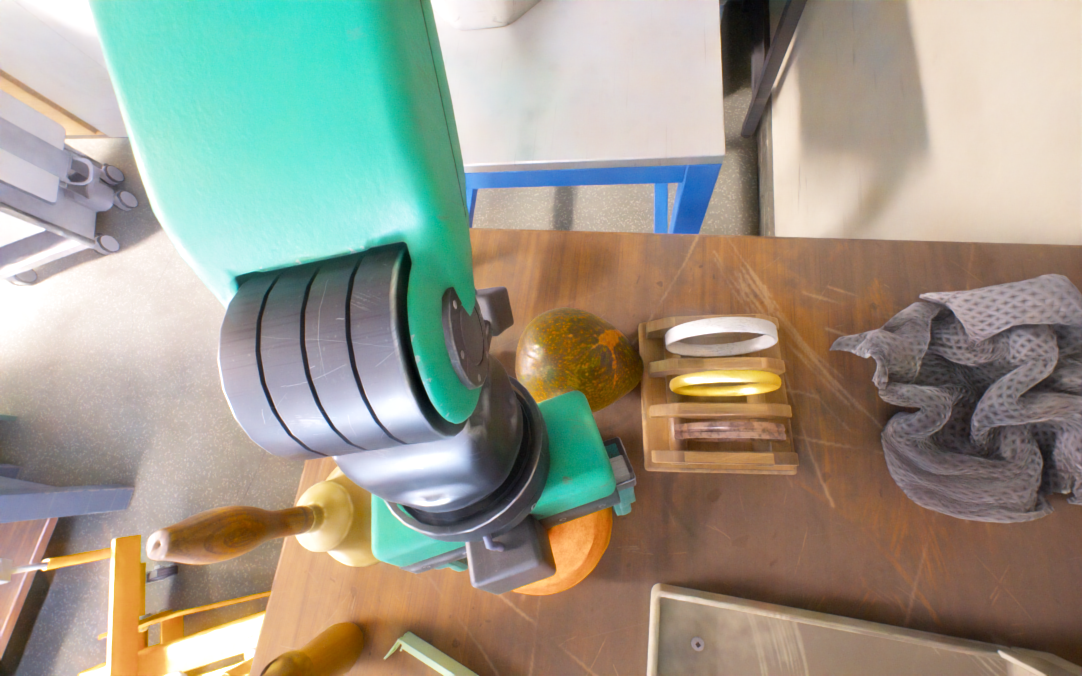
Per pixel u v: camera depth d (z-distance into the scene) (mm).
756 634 270
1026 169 416
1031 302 250
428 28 115
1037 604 255
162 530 191
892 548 275
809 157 969
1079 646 247
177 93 92
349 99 89
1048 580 258
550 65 526
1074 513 265
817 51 966
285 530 250
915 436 265
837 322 321
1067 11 386
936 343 288
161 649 751
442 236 102
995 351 275
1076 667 230
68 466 1448
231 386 96
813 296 329
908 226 593
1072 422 252
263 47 89
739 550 288
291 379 94
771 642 268
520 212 1448
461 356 105
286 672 248
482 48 554
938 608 262
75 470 1438
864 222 710
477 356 117
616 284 359
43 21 1266
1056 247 311
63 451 1468
